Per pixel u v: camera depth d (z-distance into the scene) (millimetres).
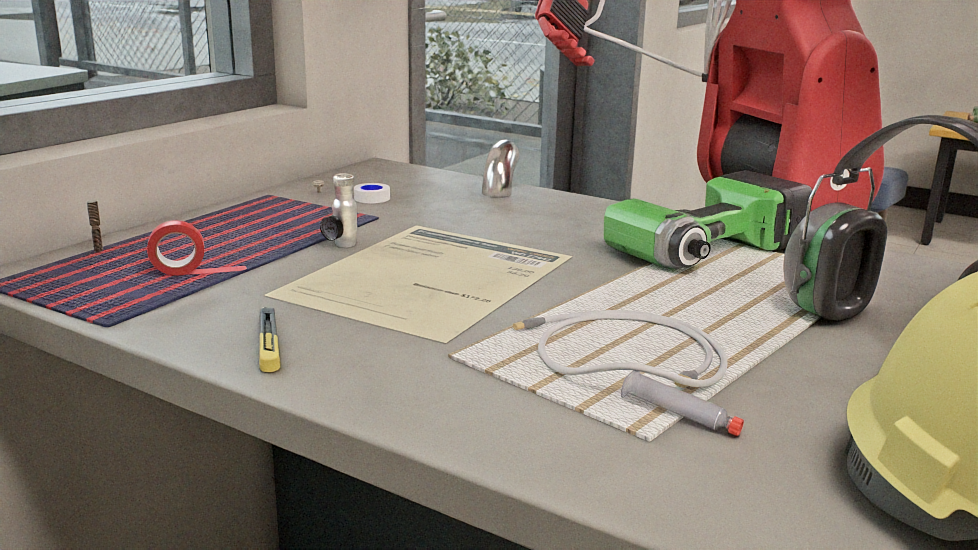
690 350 806
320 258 1020
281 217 1152
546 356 773
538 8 1371
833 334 854
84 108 1097
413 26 1504
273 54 1341
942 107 4030
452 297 916
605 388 734
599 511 582
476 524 624
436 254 1038
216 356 780
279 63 1343
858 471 610
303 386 732
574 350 800
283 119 1301
